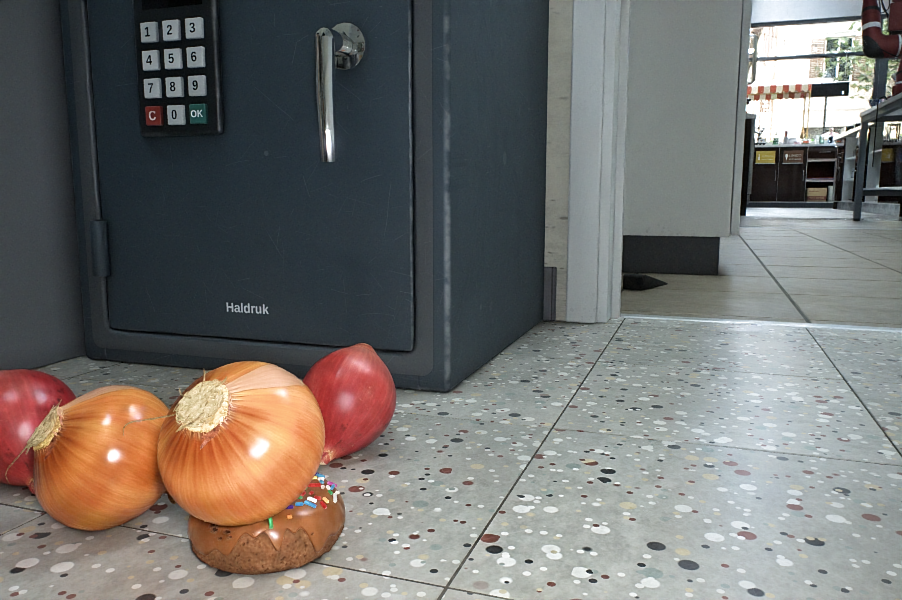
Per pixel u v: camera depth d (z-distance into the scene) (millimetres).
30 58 752
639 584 346
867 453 521
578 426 582
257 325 736
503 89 799
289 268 715
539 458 511
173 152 741
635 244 1723
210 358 759
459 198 675
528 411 623
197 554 362
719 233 1648
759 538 393
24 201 753
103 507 374
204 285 751
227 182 725
